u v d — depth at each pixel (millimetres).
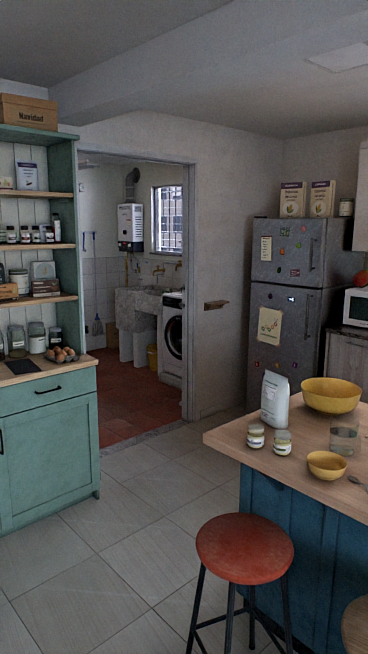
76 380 2482
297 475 1373
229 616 1363
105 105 2217
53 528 2487
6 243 2436
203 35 1656
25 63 2152
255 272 3603
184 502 2726
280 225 3363
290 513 1645
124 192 5899
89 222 5668
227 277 3832
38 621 1903
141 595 2040
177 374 4644
